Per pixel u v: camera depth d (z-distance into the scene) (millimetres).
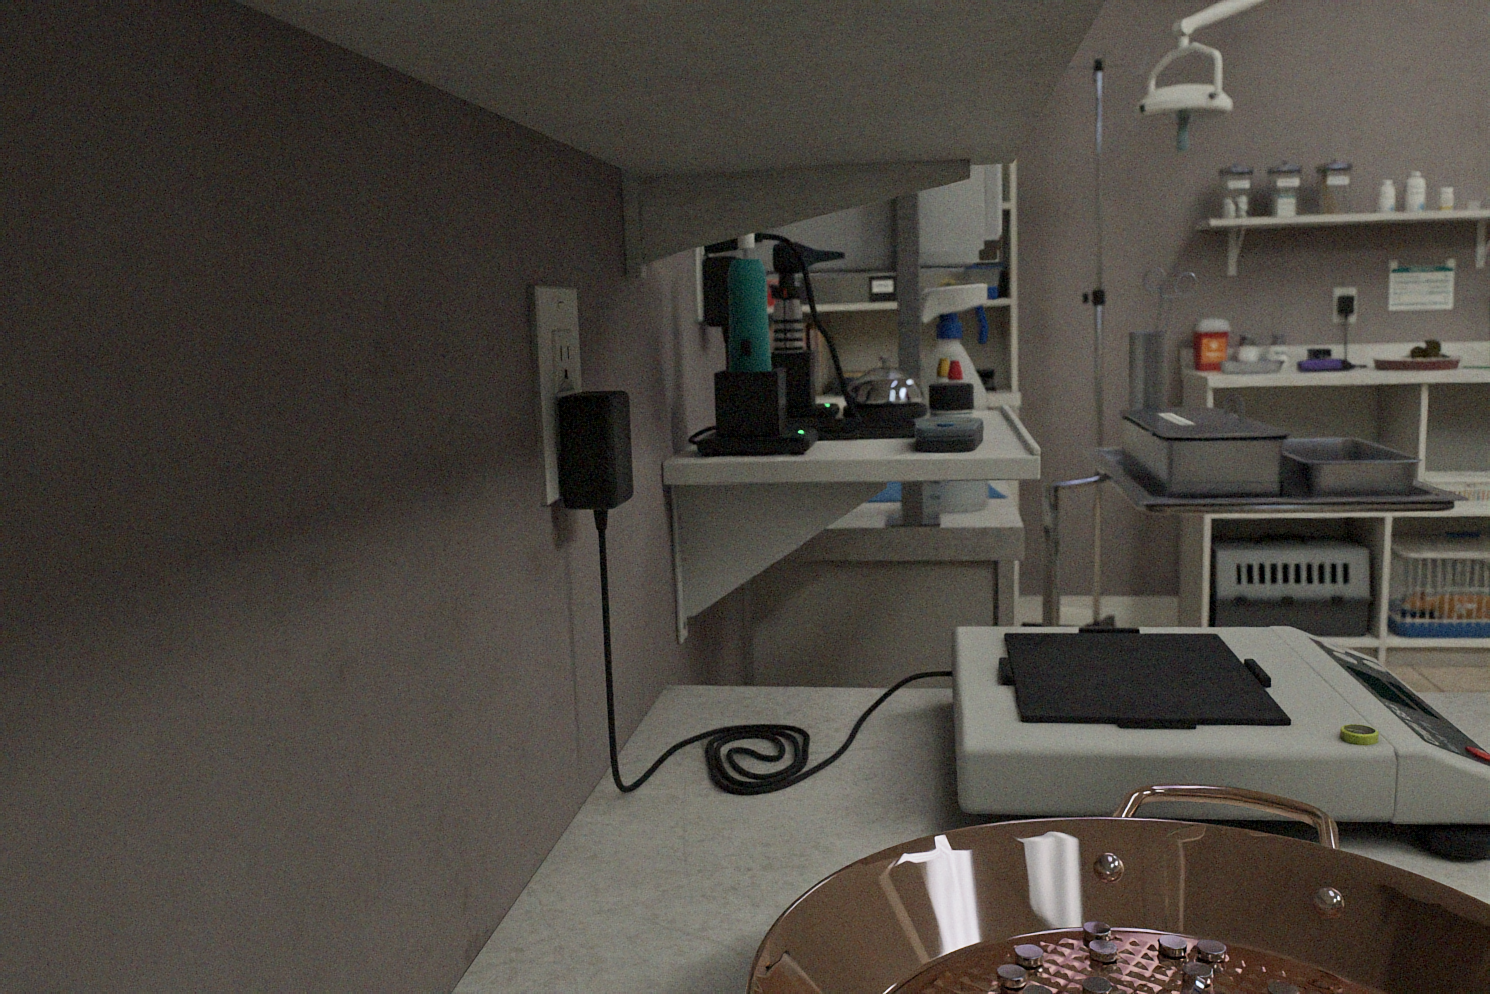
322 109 403
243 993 349
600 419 630
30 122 269
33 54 270
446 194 508
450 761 505
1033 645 776
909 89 511
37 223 272
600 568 663
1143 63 3563
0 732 259
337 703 410
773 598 1359
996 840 545
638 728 818
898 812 665
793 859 613
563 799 658
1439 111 3729
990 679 722
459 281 521
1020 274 4015
